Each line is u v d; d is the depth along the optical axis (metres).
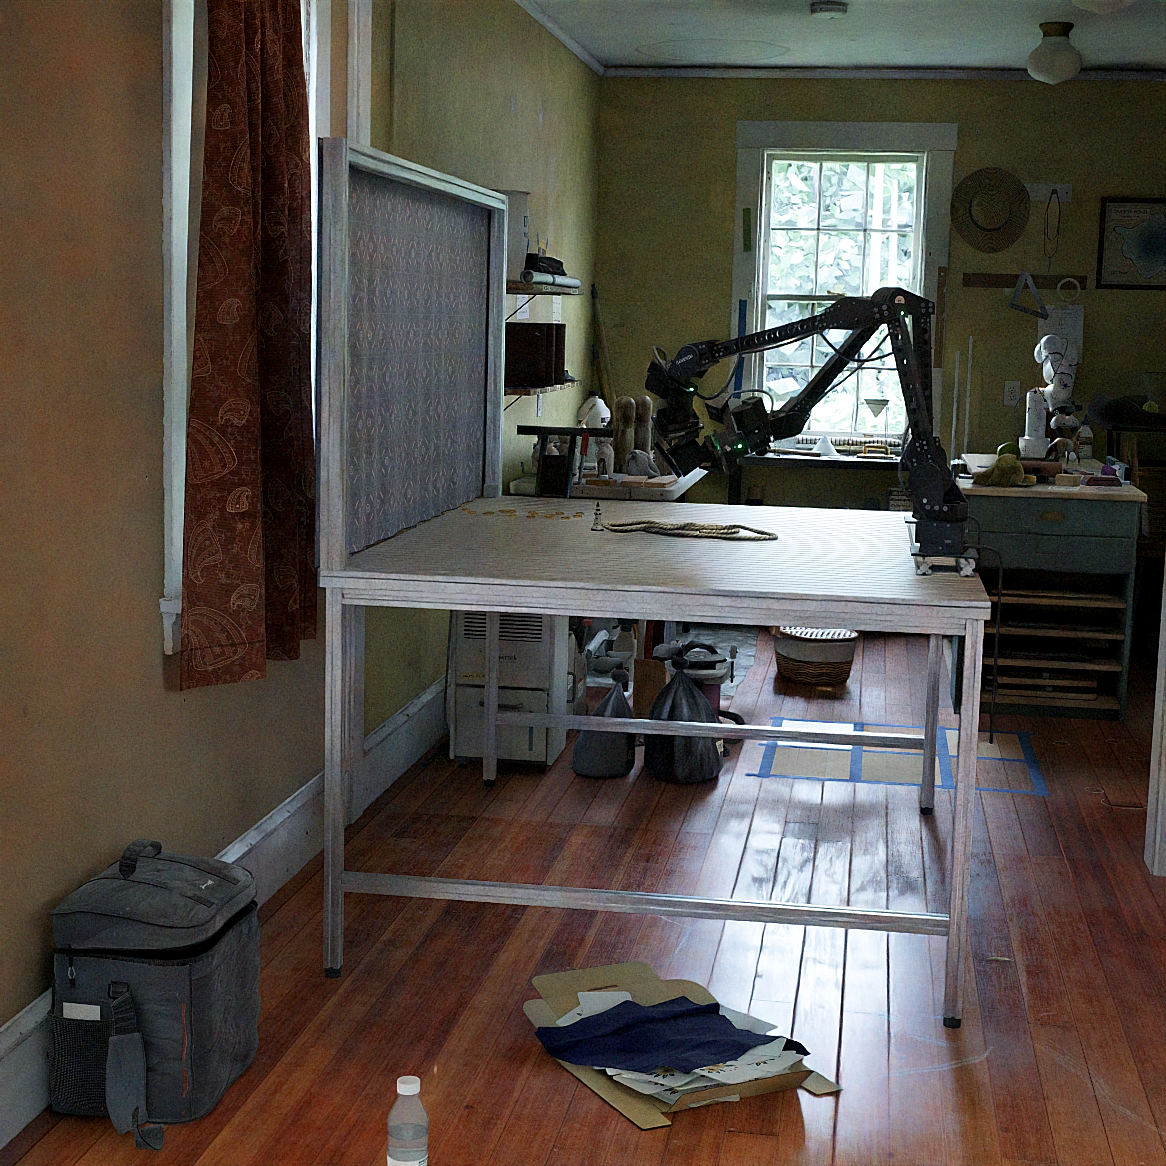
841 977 3.881
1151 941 4.165
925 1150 3.077
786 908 3.633
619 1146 3.061
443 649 6.037
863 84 8.513
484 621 5.473
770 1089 3.269
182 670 3.557
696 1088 3.250
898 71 8.461
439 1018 3.596
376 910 4.235
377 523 4.148
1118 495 6.335
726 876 4.566
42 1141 3.022
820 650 6.957
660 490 6.720
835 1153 3.056
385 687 5.329
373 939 4.038
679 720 5.433
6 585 2.958
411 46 5.272
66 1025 3.039
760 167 8.617
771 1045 3.382
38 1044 3.105
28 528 3.026
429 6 5.452
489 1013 3.629
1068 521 6.384
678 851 4.770
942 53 7.997
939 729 6.297
